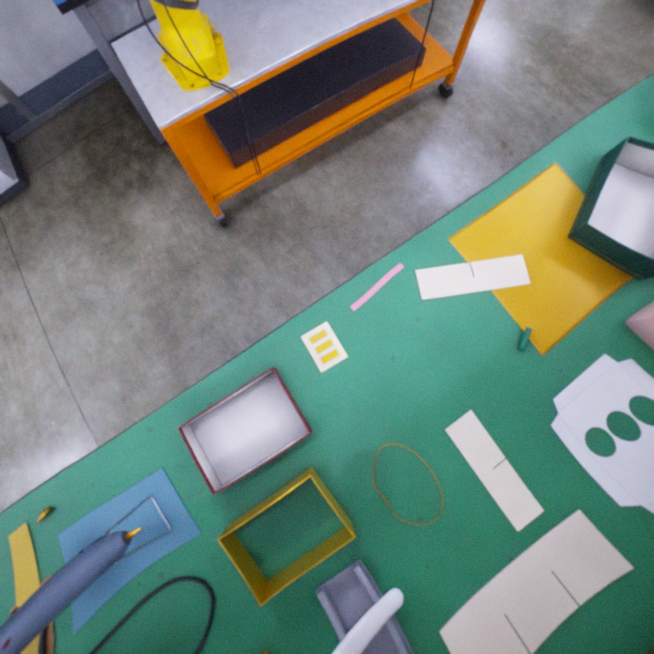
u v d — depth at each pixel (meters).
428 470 0.651
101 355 1.570
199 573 0.625
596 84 1.780
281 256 1.638
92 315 1.619
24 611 0.506
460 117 1.768
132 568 0.631
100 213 1.749
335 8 1.115
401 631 0.585
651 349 0.678
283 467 0.668
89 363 1.564
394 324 0.723
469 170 1.692
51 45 1.637
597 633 0.587
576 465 0.634
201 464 0.637
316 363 0.711
